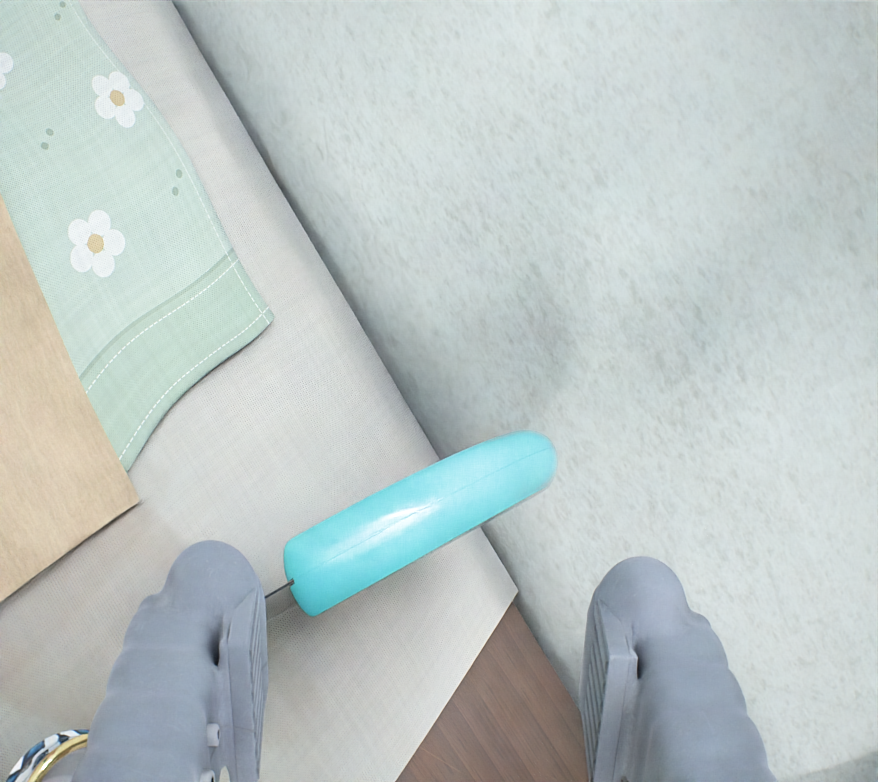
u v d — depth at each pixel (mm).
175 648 181
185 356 374
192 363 375
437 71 396
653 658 192
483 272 426
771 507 377
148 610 196
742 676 423
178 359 371
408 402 491
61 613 288
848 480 348
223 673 182
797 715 410
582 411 422
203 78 459
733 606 410
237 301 409
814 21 286
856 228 307
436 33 388
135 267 372
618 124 354
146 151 403
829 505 358
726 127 325
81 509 307
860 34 276
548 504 458
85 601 297
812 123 302
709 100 325
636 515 426
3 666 262
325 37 427
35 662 272
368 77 421
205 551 205
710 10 310
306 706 349
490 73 380
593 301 395
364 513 244
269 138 477
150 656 176
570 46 352
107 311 353
